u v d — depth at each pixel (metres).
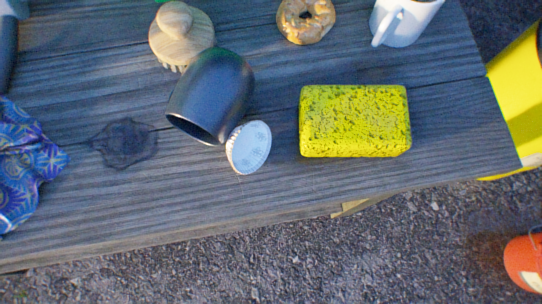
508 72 0.919
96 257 1.248
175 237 1.051
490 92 0.498
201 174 0.468
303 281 1.225
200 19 0.486
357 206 0.957
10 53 0.491
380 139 0.427
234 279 1.227
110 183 0.465
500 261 1.241
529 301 1.206
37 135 0.469
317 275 1.230
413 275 1.230
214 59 0.410
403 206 1.294
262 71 0.508
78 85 0.503
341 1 0.540
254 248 1.255
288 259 1.245
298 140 0.479
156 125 0.486
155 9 0.537
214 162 0.472
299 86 0.502
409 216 1.284
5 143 0.460
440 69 0.508
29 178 0.450
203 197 0.459
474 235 1.262
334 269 1.236
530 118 0.891
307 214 1.069
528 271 1.119
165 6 0.450
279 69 0.509
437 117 0.488
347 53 0.516
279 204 0.457
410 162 0.471
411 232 1.269
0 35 0.488
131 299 1.211
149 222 0.451
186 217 0.453
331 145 0.428
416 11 0.437
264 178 0.466
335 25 0.528
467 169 0.469
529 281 1.134
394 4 0.444
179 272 1.234
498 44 1.474
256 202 0.457
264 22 0.531
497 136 0.481
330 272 1.233
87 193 0.461
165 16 0.446
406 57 0.514
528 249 1.127
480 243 1.255
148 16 0.533
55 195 0.461
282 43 0.520
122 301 1.209
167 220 0.452
